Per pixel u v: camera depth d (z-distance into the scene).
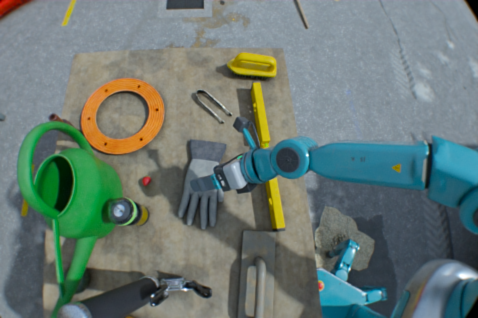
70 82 0.749
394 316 0.487
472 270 0.465
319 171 0.361
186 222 0.640
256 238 0.637
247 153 0.446
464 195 0.259
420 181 0.281
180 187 0.676
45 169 0.494
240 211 0.669
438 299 0.440
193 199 0.642
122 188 0.663
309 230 0.667
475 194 0.242
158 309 0.580
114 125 0.716
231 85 0.786
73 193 0.454
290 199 0.689
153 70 0.782
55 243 0.432
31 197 0.375
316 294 0.618
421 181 0.280
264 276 0.559
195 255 0.627
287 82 0.806
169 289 0.580
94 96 0.718
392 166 0.300
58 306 0.400
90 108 0.704
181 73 0.786
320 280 1.122
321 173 0.360
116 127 0.714
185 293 0.597
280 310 0.601
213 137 0.728
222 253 0.633
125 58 0.789
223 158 0.711
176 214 0.654
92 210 0.498
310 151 0.367
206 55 0.815
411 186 0.290
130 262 0.608
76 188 0.464
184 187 0.659
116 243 0.619
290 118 0.767
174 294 0.594
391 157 0.299
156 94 0.733
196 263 0.621
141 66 0.784
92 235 0.547
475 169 0.247
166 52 0.807
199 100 0.743
